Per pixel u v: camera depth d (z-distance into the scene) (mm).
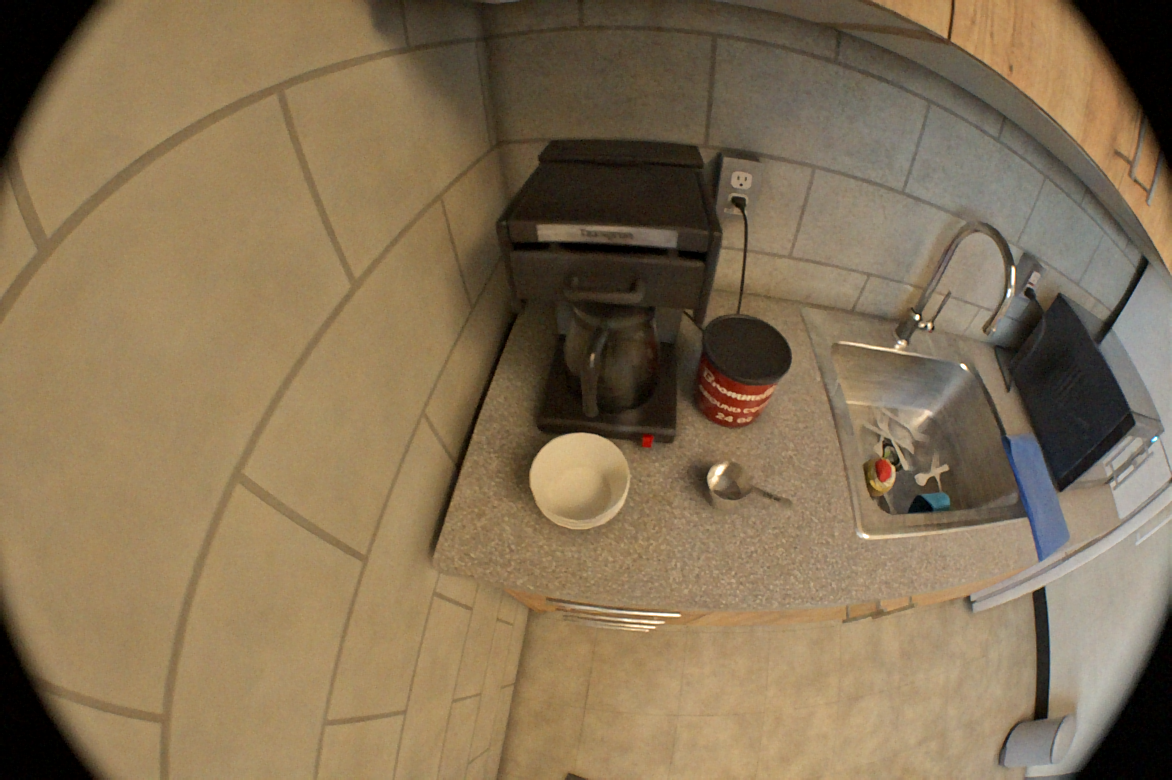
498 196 635
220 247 162
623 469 455
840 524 452
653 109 512
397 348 405
